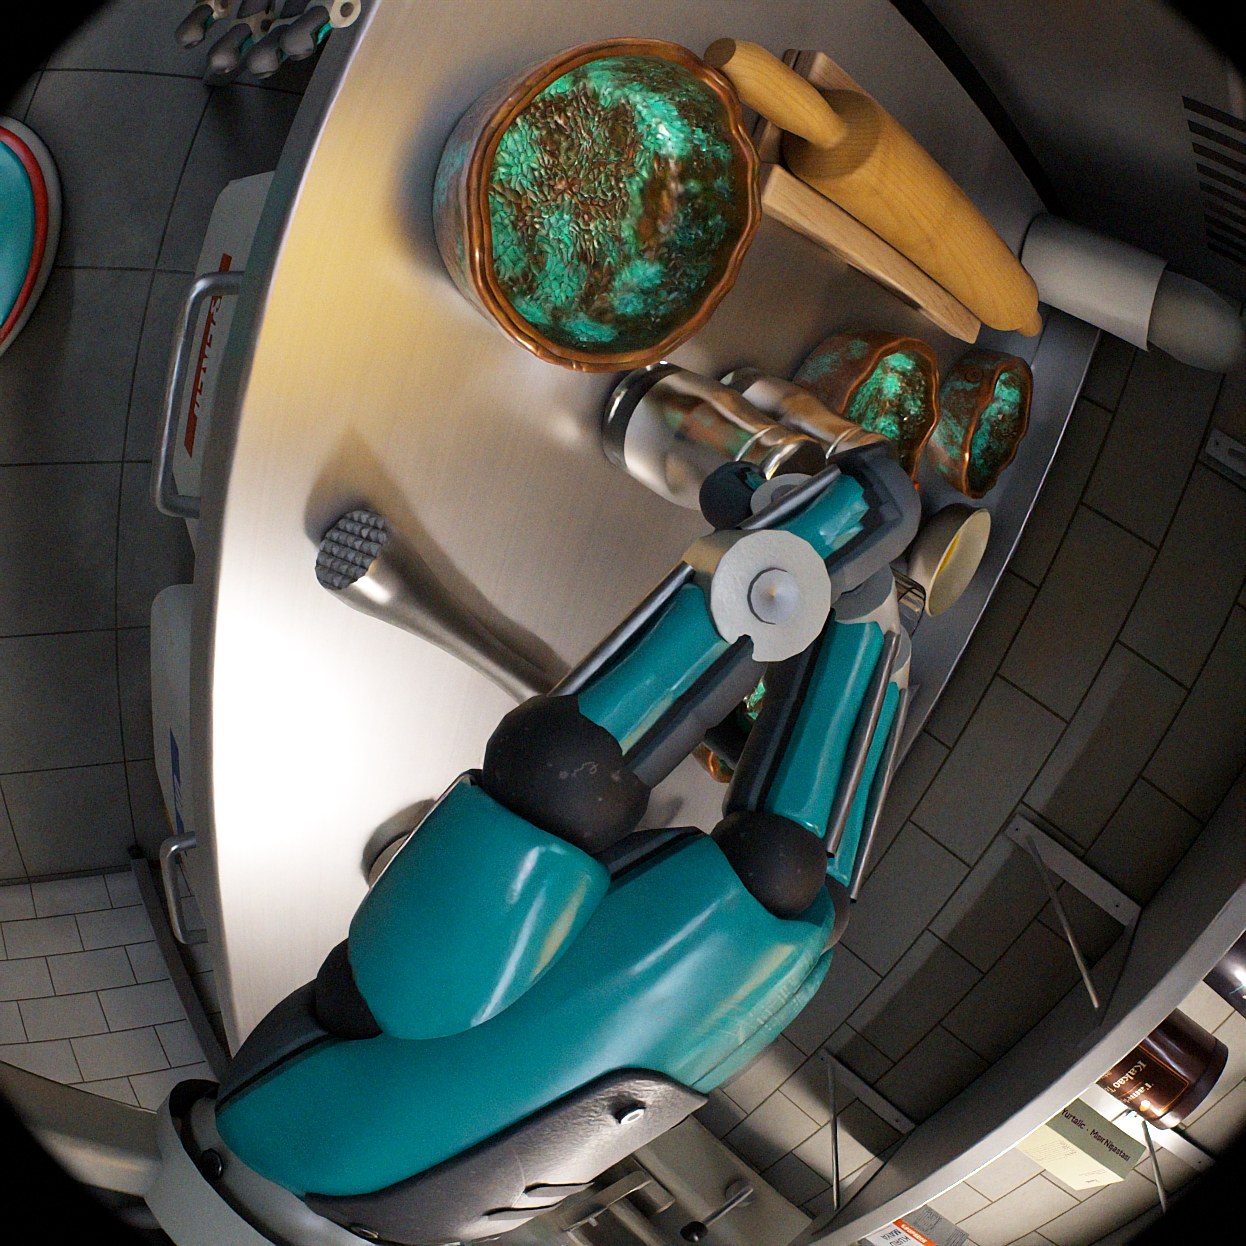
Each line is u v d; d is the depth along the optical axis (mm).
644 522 389
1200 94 224
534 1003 53
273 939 357
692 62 207
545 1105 51
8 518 797
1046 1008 653
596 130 241
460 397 279
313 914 370
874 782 81
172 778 622
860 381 377
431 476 289
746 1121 965
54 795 1042
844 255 358
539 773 58
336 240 210
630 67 216
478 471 303
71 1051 794
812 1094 880
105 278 748
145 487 963
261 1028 60
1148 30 200
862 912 834
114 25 508
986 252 359
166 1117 50
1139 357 574
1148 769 593
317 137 184
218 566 243
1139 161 364
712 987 55
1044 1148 477
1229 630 529
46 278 630
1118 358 591
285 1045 53
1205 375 523
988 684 723
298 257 205
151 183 718
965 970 732
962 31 324
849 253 350
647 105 244
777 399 346
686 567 65
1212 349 422
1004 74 356
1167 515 573
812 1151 875
